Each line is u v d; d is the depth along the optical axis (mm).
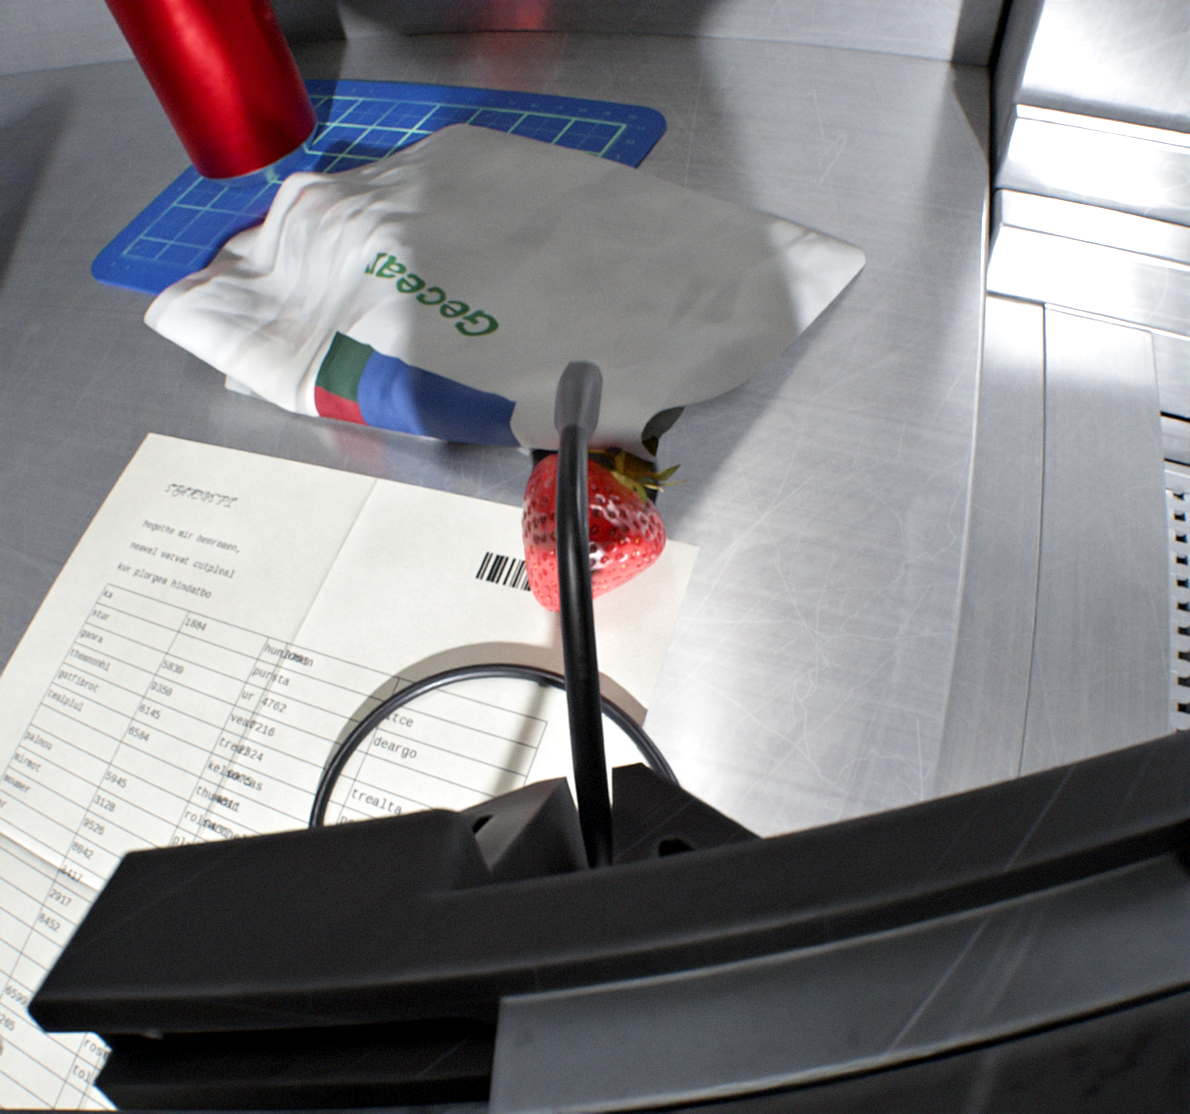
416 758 208
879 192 293
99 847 206
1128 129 255
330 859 55
